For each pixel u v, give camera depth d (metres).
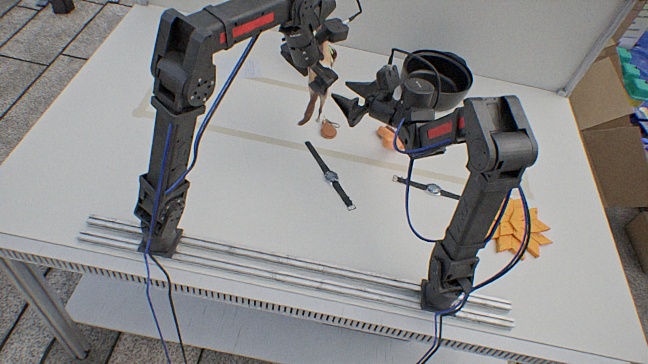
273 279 0.926
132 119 1.158
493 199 0.731
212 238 0.975
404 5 1.373
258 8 0.729
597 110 1.757
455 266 0.823
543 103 1.469
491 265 1.038
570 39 1.378
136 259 0.919
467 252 0.814
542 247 1.093
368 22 1.432
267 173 1.112
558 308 0.993
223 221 1.006
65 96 1.174
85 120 1.132
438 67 1.450
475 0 1.331
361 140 1.234
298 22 0.825
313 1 0.853
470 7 1.349
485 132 0.672
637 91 2.762
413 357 1.483
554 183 1.240
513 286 1.011
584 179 1.269
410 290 0.957
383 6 1.385
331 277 0.958
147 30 1.402
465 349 0.941
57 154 1.054
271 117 1.239
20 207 0.953
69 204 0.975
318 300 0.924
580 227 1.152
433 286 0.867
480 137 0.678
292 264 0.944
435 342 0.878
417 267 1.005
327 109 1.294
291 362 1.415
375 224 1.063
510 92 1.481
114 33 1.368
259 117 1.232
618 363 0.935
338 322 0.939
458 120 0.760
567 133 1.389
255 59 1.389
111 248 0.923
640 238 2.196
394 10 1.390
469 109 0.698
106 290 1.472
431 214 1.107
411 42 1.462
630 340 0.969
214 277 0.922
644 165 1.756
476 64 1.487
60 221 0.947
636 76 2.858
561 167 1.286
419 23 1.410
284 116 1.249
